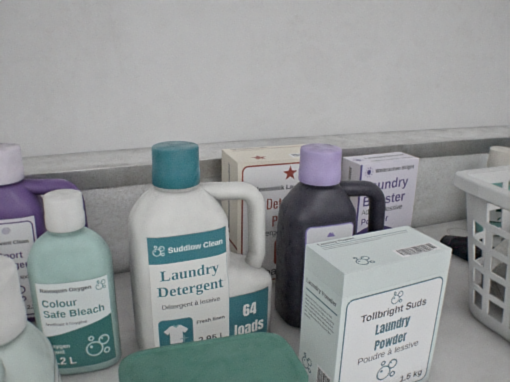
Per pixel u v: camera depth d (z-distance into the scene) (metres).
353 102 1.187
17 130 0.923
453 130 1.292
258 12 1.035
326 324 0.587
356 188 0.773
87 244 0.618
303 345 0.648
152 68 0.988
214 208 0.664
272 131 1.130
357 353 0.588
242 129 1.101
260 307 0.723
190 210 0.643
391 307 0.589
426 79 1.249
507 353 0.722
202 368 0.507
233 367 0.510
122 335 0.754
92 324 0.642
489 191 0.683
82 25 0.913
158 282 0.644
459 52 1.265
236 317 0.707
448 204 1.227
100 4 0.914
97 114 0.974
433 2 1.190
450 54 1.256
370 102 1.205
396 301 0.590
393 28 1.169
